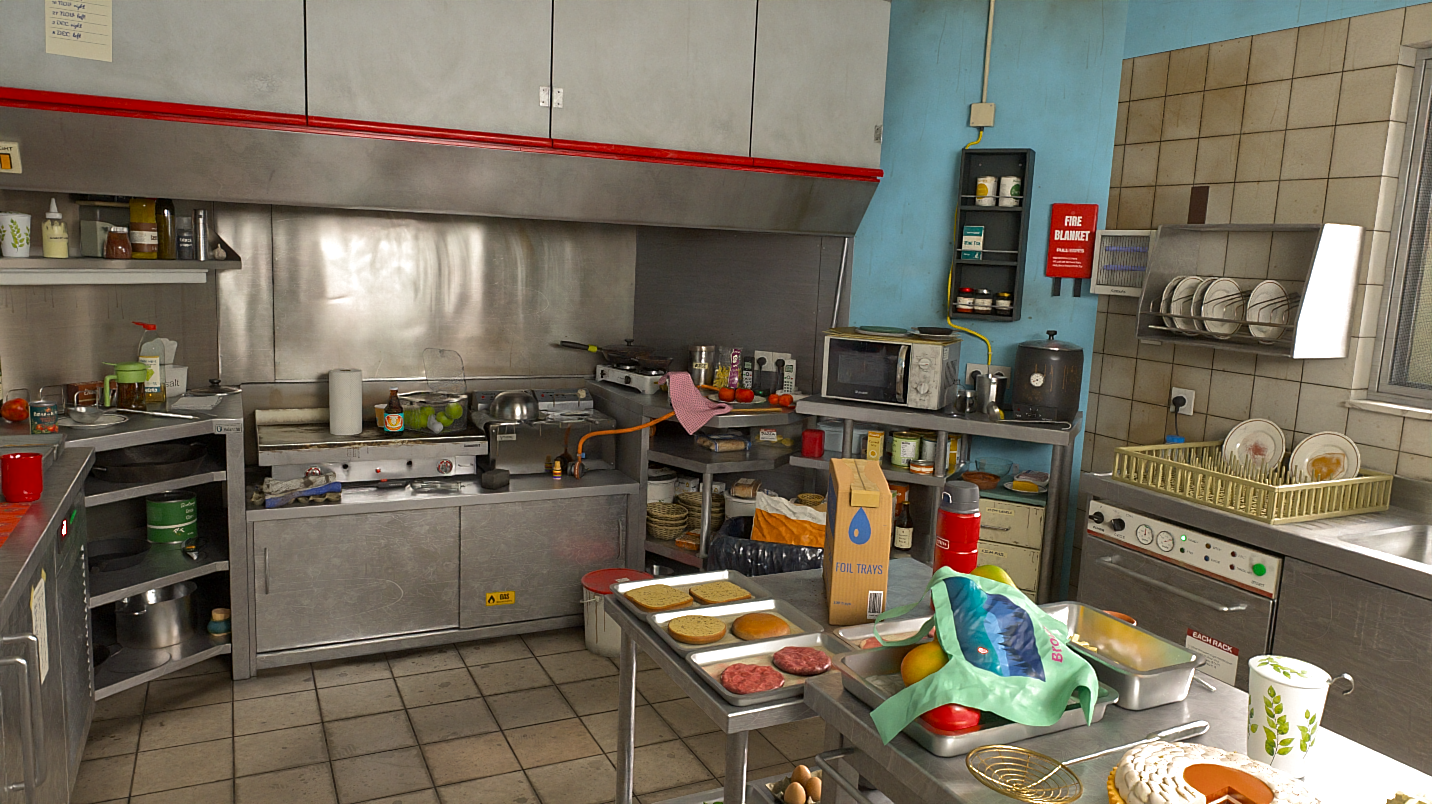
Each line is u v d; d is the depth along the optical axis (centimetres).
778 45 353.3
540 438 390.8
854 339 372.4
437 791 270.9
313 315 392.3
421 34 299.7
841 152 371.7
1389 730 216.3
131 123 270.7
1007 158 370.6
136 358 350.8
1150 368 342.6
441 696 327.0
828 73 364.1
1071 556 377.1
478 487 370.5
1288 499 245.3
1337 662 226.1
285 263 384.9
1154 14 337.5
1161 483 280.1
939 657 132.8
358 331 400.8
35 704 175.6
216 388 364.3
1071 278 365.9
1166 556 268.2
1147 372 343.8
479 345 423.6
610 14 324.5
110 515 348.5
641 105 334.0
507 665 353.1
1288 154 296.3
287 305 387.5
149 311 353.3
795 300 416.6
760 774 287.4
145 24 268.1
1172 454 296.1
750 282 425.1
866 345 370.3
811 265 411.6
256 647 338.9
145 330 352.7
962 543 180.0
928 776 118.5
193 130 277.7
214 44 276.0
